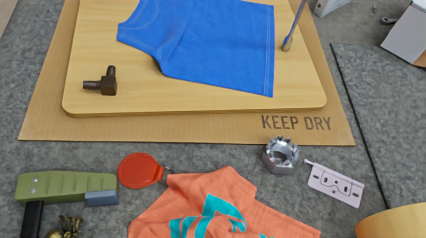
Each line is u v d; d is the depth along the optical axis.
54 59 0.533
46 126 0.461
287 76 0.560
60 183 0.394
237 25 0.618
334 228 0.432
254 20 0.633
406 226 0.327
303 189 0.459
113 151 0.456
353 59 0.625
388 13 0.739
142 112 0.482
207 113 0.505
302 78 0.562
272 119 0.519
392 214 0.340
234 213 0.402
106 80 0.477
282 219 0.429
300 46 0.610
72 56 0.525
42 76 0.510
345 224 0.437
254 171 0.466
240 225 0.391
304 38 0.643
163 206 0.418
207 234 0.354
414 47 0.611
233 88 0.527
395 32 0.617
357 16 0.717
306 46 0.631
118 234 0.394
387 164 0.495
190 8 0.613
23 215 0.393
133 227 0.393
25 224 0.372
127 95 0.494
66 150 0.448
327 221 0.436
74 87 0.490
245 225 0.397
